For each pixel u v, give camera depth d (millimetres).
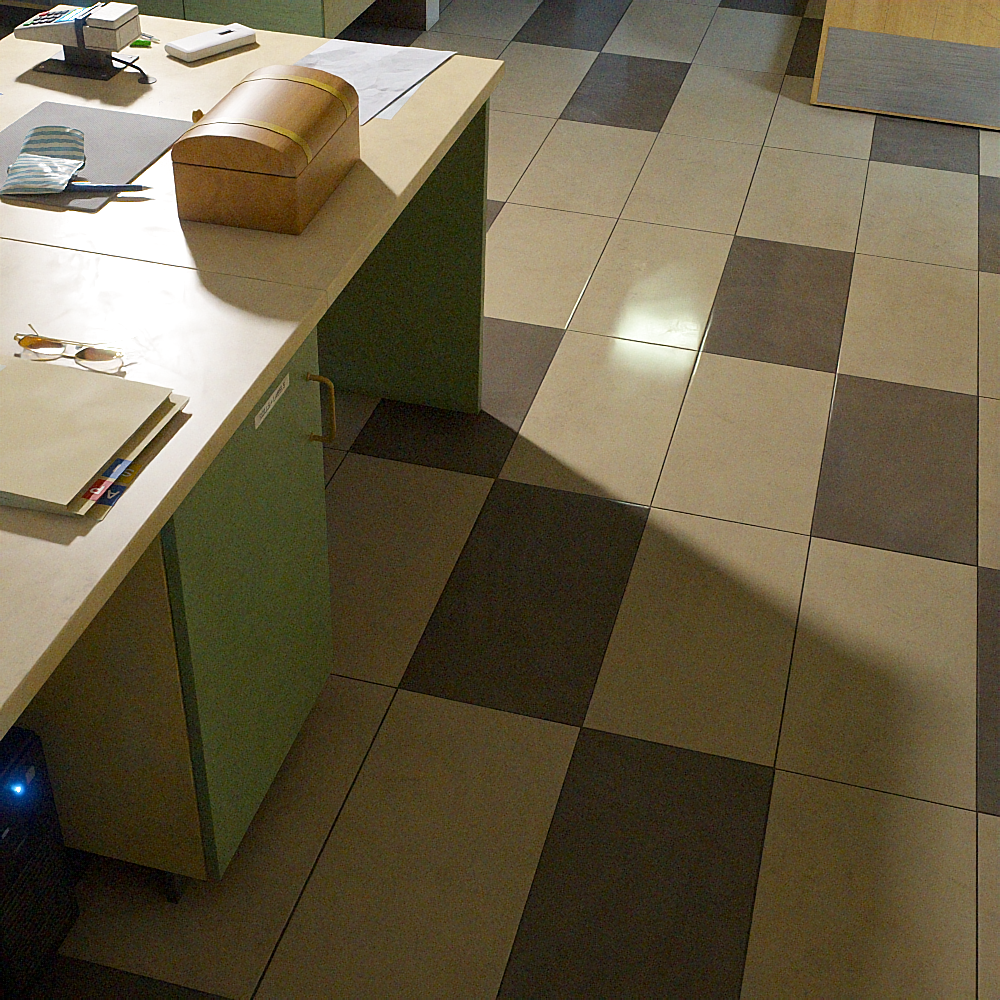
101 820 1918
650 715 2314
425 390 2998
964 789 2209
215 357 1731
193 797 1838
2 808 1690
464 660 2402
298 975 1905
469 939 1959
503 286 3454
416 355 2954
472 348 2909
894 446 2959
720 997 1900
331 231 2011
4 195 2057
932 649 2463
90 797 1895
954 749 2276
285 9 4425
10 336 1754
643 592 2559
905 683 2394
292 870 2042
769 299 3447
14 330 1765
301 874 2037
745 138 4236
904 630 2500
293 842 2082
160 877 2024
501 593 2543
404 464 2848
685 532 2703
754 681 2385
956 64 4256
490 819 2130
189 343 1755
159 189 2100
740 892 2038
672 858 2082
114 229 1993
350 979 1903
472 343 2902
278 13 4438
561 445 2921
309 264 1930
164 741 1789
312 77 2119
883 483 2852
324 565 2128
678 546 2669
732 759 2244
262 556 1864
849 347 3277
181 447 1577
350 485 2786
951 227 3799
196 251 1949
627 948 1956
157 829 1897
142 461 1553
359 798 2153
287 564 1965
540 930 1974
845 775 2224
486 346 3225
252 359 1730
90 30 2404
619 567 2613
